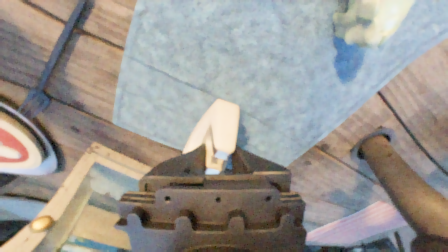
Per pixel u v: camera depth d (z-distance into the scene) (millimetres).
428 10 103
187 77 148
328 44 125
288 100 163
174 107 170
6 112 174
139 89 156
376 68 135
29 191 952
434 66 133
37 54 129
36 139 199
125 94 159
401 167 159
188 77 148
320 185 280
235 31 122
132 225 58
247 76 148
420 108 166
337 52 129
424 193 134
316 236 510
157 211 63
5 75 143
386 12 74
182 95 161
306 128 187
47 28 115
